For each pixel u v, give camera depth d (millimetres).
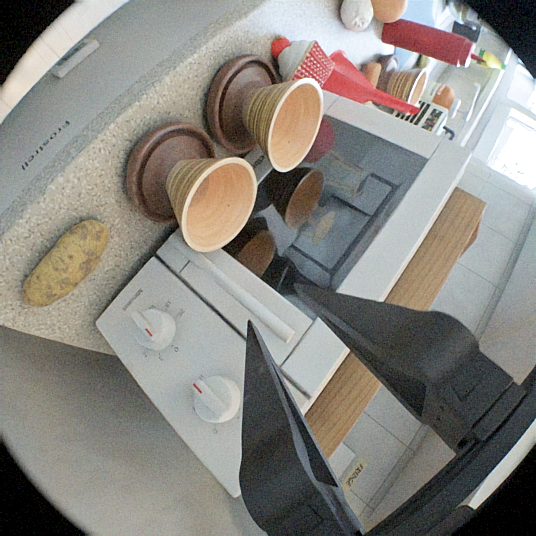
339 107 381
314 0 329
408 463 554
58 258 233
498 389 69
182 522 405
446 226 320
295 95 302
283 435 83
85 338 339
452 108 775
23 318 256
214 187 306
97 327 347
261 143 285
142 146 248
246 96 294
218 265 316
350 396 277
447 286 688
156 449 539
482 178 788
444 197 296
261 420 92
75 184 237
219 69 289
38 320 272
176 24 340
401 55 598
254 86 296
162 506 407
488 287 665
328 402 279
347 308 110
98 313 337
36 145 290
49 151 276
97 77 324
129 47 341
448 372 74
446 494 60
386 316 98
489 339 571
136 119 250
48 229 237
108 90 300
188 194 226
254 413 95
